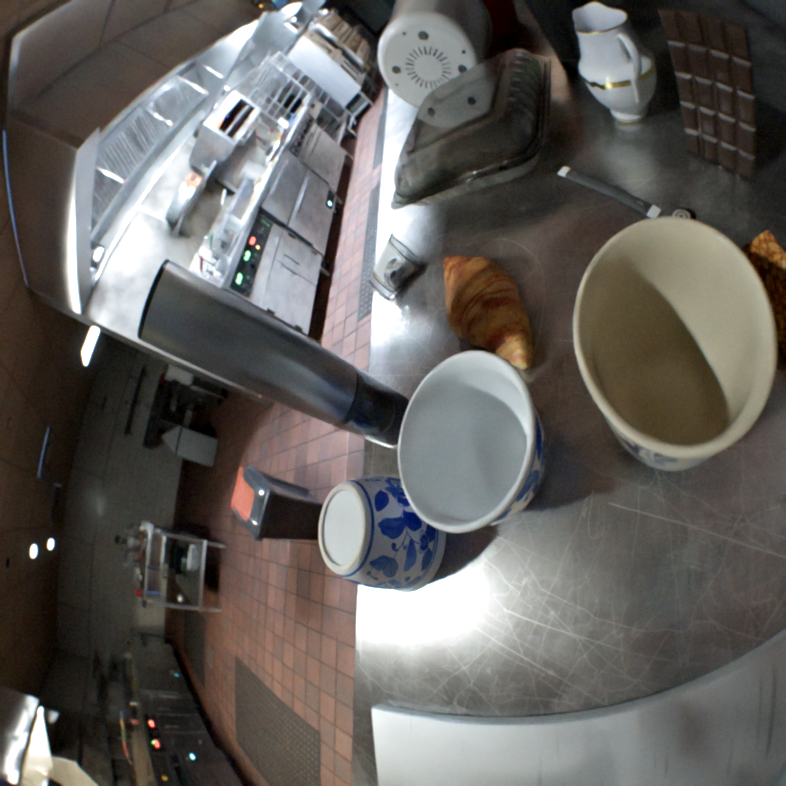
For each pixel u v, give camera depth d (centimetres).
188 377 405.2
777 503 6.9
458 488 21.5
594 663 12.8
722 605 8.2
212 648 275.1
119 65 84.3
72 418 360.2
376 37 801.4
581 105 22.8
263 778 153.7
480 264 23.5
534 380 21.6
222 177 278.3
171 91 196.6
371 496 21.0
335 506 22.8
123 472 485.1
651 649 10.6
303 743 138.7
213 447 412.2
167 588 494.2
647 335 14.2
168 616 476.2
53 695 161.4
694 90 8.6
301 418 241.7
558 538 17.2
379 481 22.8
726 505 9.7
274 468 254.2
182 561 314.8
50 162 65.7
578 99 23.2
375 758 20.1
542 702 13.9
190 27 124.8
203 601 326.7
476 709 16.7
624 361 15.3
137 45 91.6
